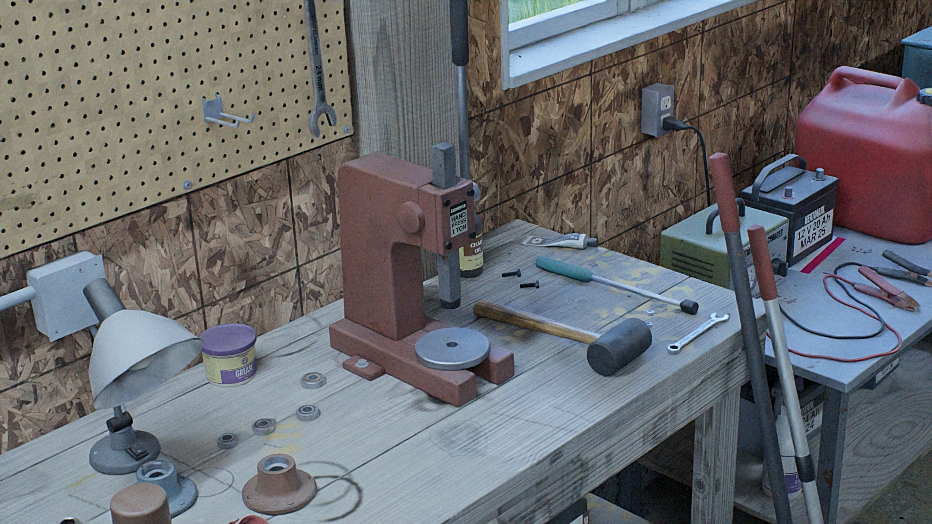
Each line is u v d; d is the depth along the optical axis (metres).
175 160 1.995
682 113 3.029
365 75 2.213
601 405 2.003
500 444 1.914
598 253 2.508
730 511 2.472
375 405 2.026
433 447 1.913
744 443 2.920
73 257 1.917
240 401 2.052
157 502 1.465
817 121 3.017
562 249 2.531
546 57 2.652
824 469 2.552
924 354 3.299
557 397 2.029
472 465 1.867
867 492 2.774
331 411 2.014
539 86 2.623
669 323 2.238
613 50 2.748
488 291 2.376
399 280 2.081
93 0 1.821
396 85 2.246
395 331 2.110
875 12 3.590
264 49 2.067
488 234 2.608
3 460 1.922
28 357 1.930
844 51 3.521
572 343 2.188
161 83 1.939
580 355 2.148
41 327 1.906
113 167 1.918
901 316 2.654
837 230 3.053
